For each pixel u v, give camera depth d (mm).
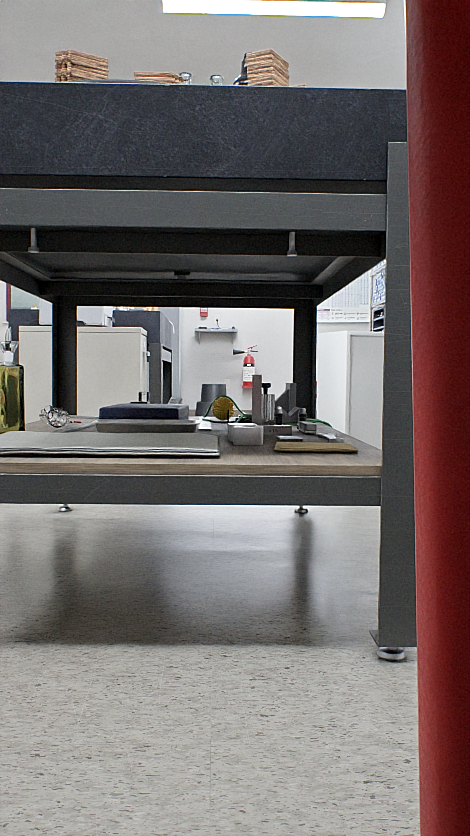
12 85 1267
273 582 1851
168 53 4942
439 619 159
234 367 8867
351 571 1963
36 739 1041
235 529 2485
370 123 1285
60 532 2407
